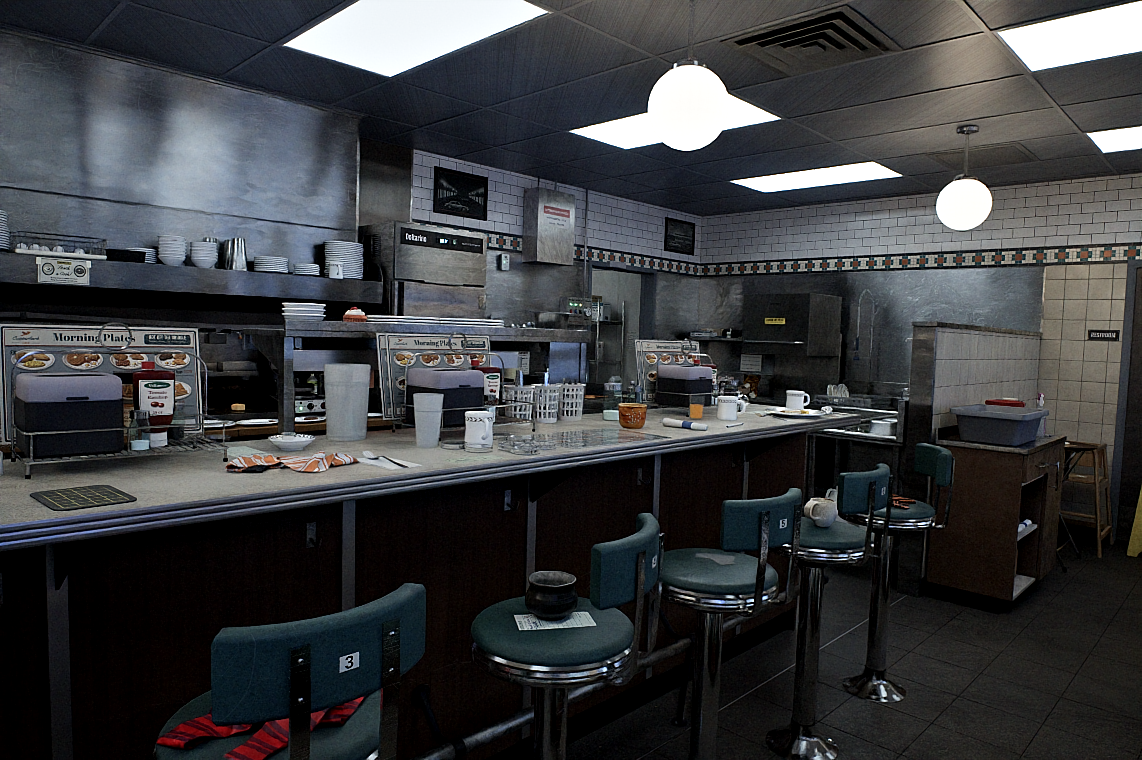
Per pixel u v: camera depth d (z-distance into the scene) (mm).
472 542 2140
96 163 3580
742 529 1845
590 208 6716
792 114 4265
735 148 5075
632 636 1594
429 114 4498
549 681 1462
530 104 4243
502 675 1488
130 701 1516
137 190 3720
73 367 1697
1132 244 5313
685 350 3403
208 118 3936
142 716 1535
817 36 3139
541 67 3642
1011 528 3833
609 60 3520
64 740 1427
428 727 2071
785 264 7274
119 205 3669
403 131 4903
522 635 1548
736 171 5769
